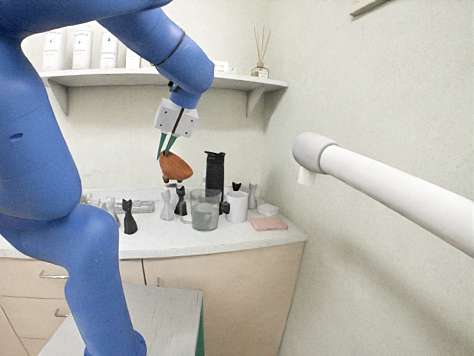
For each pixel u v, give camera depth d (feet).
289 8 2.495
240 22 3.013
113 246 0.897
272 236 2.340
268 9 3.059
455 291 0.894
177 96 1.722
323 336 2.040
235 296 2.400
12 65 0.406
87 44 2.106
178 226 2.473
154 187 3.266
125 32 0.846
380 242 1.493
